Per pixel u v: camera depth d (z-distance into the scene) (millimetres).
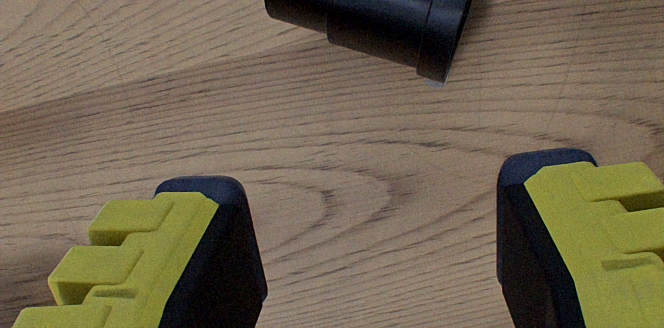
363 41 216
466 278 270
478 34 252
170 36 268
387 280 275
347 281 277
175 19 266
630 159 253
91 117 278
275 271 280
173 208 91
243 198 96
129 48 271
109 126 278
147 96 273
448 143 261
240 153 273
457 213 266
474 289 271
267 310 284
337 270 277
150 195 281
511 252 89
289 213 275
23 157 286
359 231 273
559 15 247
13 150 286
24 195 289
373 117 263
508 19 250
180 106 272
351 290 278
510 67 253
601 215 78
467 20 252
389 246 272
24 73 279
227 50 266
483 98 257
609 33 246
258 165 273
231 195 94
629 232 74
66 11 271
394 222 270
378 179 268
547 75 252
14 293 300
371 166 267
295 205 274
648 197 81
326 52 261
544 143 257
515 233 85
